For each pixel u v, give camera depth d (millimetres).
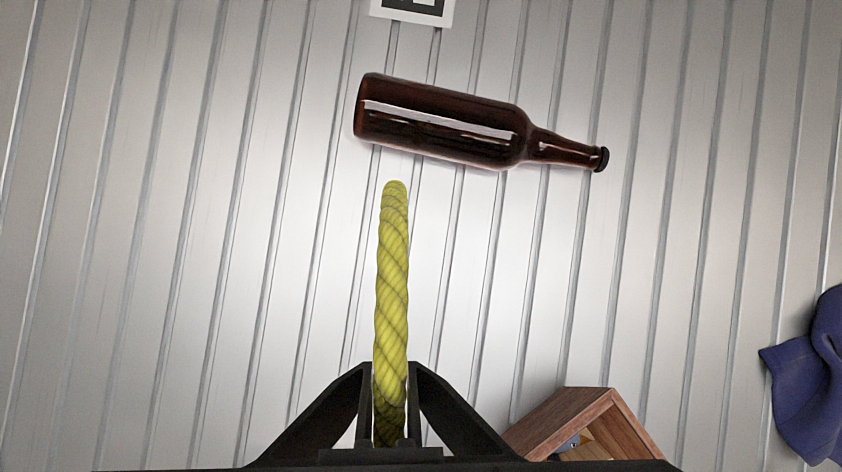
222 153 514
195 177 523
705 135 543
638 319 530
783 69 551
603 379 534
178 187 510
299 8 525
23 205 501
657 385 528
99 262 502
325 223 517
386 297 139
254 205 513
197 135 515
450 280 521
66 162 505
